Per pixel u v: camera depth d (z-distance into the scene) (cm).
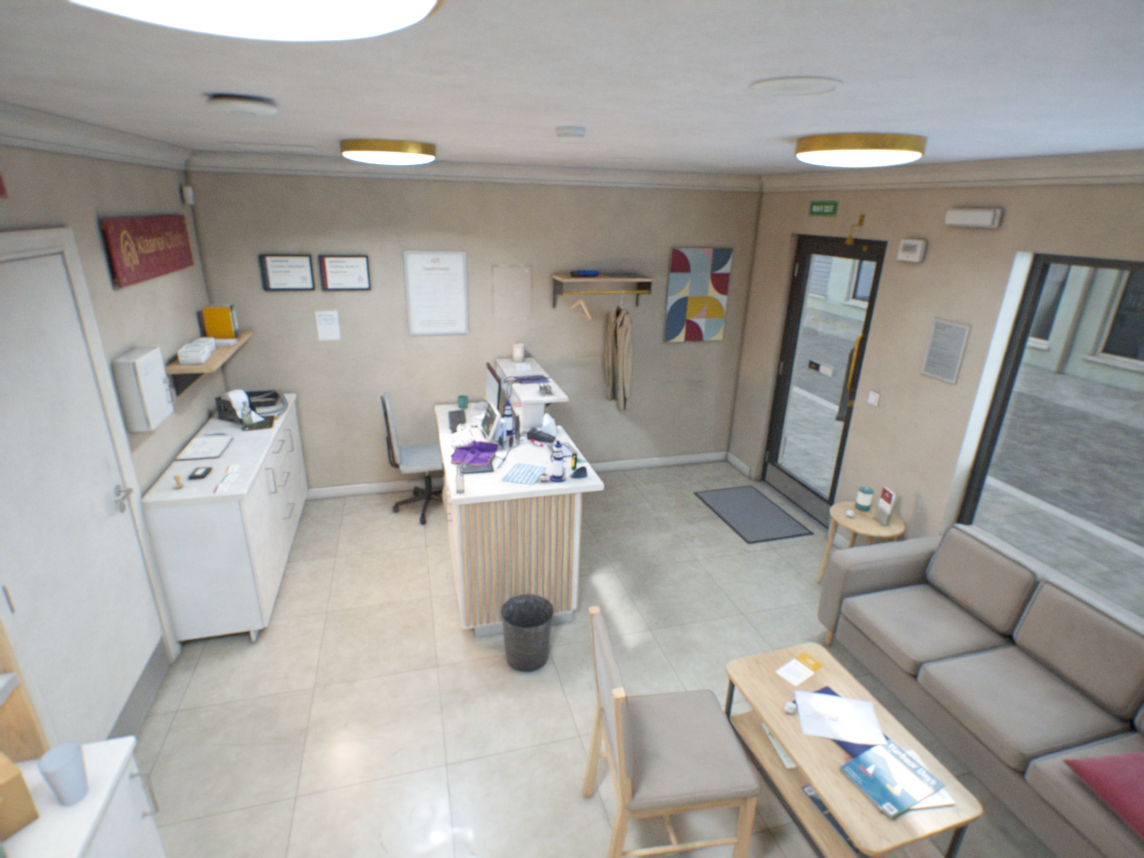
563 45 105.5
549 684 299.6
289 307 424.9
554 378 498.3
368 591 367.0
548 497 308.4
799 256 460.7
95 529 243.5
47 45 115.8
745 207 490.9
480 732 271.3
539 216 449.3
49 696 206.3
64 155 241.8
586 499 489.7
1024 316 302.1
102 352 256.0
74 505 229.8
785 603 366.5
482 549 310.3
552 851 222.2
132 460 280.8
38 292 217.0
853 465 410.6
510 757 259.5
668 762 203.8
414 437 483.5
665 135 231.3
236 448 344.3
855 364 411.5
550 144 277.6
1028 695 242.3
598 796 243.4
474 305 459.4
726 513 472.2
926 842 214.3
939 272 334.3
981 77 120.9
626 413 528.3
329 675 301.4
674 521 459.1
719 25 91.6
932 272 338.7
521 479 314.3
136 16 66.1
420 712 281.1
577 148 293.3
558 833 228.6
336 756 257.7
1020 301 303.0
